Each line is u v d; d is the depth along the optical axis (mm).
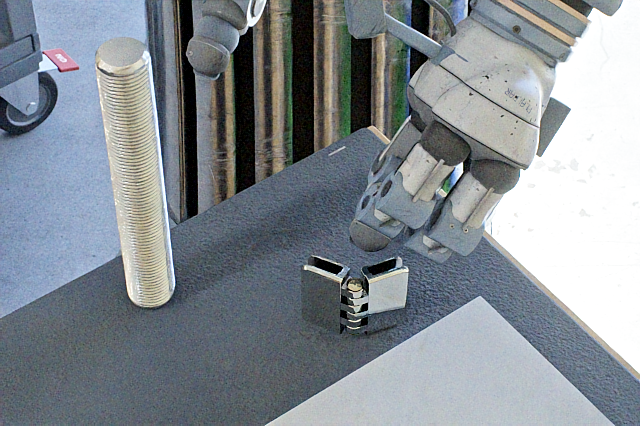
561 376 824
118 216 809
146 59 731
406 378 823
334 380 826
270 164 1224
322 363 834
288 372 830
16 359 836
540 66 784
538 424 803
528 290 868
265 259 883
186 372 830
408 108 1199
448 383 821
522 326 851
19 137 2147
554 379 822
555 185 2085
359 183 923
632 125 2162
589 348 841
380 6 787
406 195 779
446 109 768
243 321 853
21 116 2128
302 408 810
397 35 795
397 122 1207
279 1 1114
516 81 766
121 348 841
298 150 1246
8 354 838
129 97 737
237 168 1236
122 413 812
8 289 1965
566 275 1979
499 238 2022
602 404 816
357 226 855
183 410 814
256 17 845
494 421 805
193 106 1230
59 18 2315
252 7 832
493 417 806
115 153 769
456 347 837
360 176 927
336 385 820
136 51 732
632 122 2166
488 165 776
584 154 2124
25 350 840
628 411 813
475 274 876
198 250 888
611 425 803
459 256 885
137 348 841
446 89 783
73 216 2048
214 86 1171
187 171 1256
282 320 854
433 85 792
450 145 766
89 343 843
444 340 840
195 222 902
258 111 1186
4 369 832
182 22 1149
